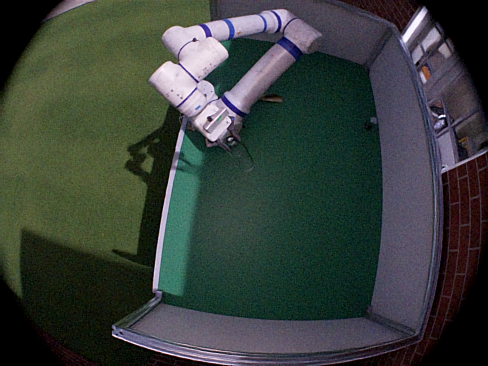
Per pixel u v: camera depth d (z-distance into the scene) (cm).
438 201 74.6
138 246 205.9
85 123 234.6
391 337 73.1
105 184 218.5
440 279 71.6
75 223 207.5
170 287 117.7
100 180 219.3
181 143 137.0
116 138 230.4
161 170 223.5
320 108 145.2
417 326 64.1
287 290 119.1
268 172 134.0
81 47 269.0
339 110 145.6
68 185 216.7
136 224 210.7
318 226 127.7
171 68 64.7
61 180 217.7
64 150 226.2
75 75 253.7
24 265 188.8
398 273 98.7
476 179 58.3
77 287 190.9
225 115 71.4
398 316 85.1
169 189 130.6
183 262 121.3
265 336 89.1
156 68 252.9
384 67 130.0
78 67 257.5
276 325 105.4
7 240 193.5
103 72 253.0
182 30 67.0
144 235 208.6
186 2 290.2
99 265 199.0
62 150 226.2
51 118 236.9
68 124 234.4
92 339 176.5
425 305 65.0
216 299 117.1
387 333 79.4
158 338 63.5
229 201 129.7
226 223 126.9
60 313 179.9
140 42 265.5
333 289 119.3
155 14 282.6
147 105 240.1
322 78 151.5
